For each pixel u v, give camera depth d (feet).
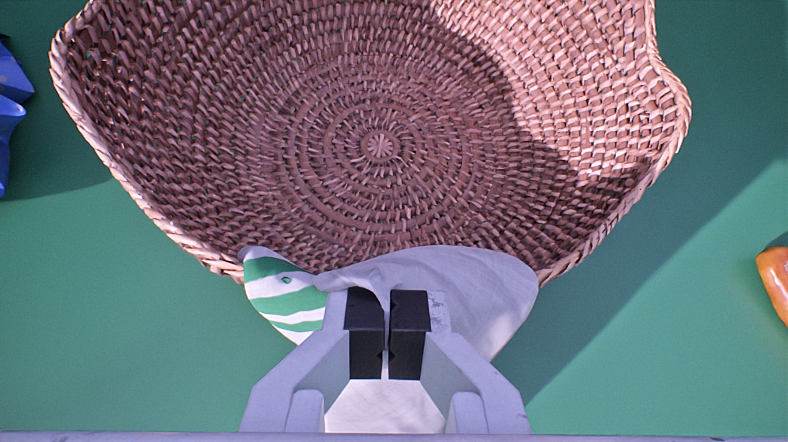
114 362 0.888
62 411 0.844
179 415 0.864
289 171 1.094
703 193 1.221
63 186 1.021
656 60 0.825
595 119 0.978
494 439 0.222
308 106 1.178
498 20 1.172
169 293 0.953
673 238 1.152
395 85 1.238
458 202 1.114
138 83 0.837
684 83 1.382
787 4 1.600
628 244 1.130
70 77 0.638
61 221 0.989
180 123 0.936
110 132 0.685
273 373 0.276
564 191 0.964
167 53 0.933
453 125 1.208
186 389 0.883
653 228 1.158
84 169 1.044
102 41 0.746
